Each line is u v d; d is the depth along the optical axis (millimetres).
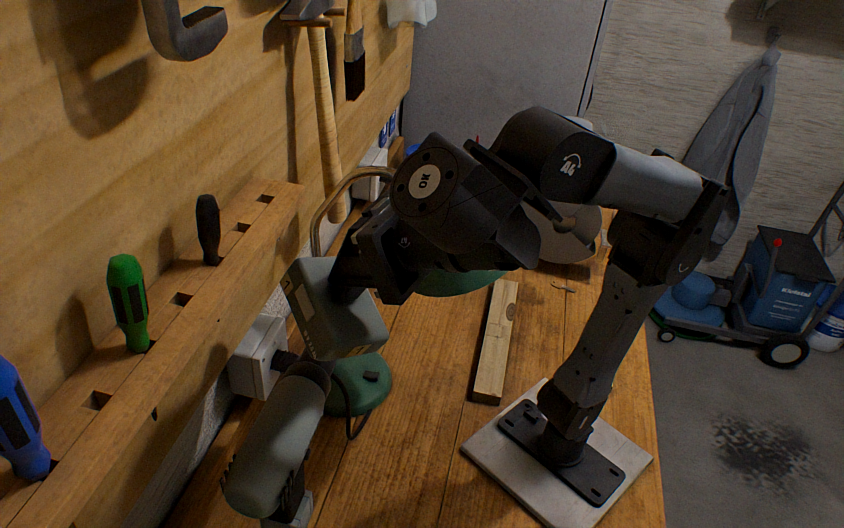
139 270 401
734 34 2050
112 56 389
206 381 636
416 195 404
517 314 1115
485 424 908
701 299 2362
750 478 1877
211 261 516
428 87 1472
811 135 2182
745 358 2322
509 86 1421
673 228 612
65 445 367
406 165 421
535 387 958
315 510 776
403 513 782
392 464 841
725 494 1825
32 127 336
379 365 963
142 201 458
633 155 495
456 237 415
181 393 585
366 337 592
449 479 828
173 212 505
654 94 2243
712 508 1783
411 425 897
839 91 2070
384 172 704
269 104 651
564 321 1112
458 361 1009
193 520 705
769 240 2264
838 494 1846
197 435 733
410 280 529
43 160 349
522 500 797
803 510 1793
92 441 371
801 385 2223
